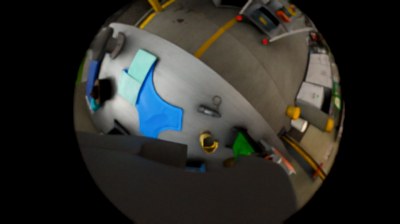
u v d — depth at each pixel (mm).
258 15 390
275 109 1091
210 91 223
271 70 890
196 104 230
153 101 209
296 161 805
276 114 1125
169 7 451
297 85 1005
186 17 580
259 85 944
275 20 409
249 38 735
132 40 134
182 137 259
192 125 249
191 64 195
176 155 64
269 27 458
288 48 763
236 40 744
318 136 548
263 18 390
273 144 334
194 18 599
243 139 229
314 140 620
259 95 987
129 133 237
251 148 185
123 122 220
